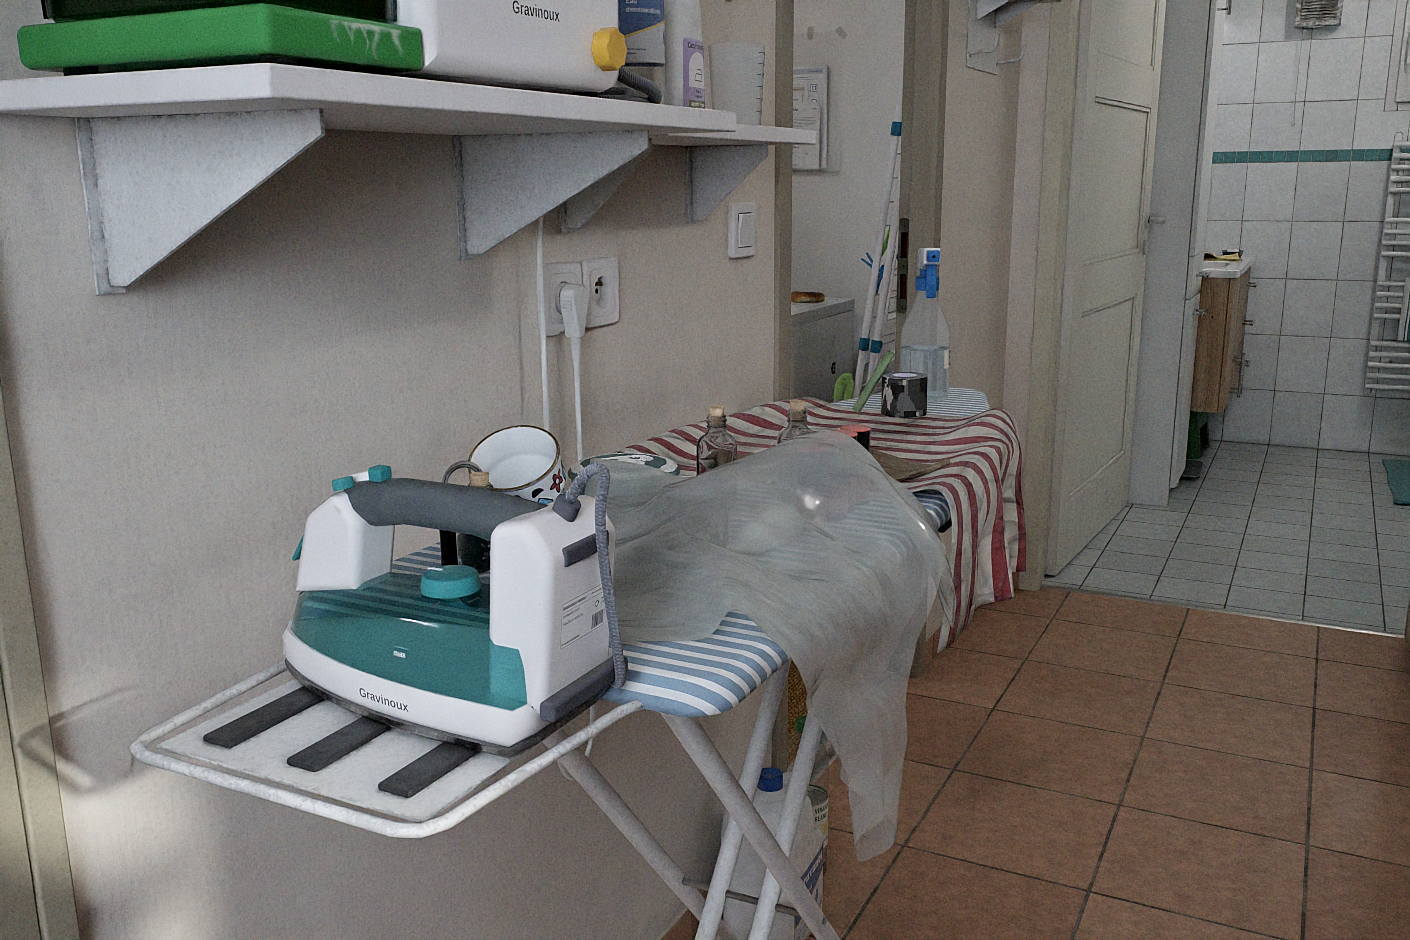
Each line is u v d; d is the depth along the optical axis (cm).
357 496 78.4
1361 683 293.4
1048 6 325.7
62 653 90.5
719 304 182.4
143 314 93.8
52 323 87.2
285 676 110.8
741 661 82.0
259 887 110.6
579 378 144.9
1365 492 469.8
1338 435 540.5
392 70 82.0
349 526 78.3
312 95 70.8
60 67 78.9
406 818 66.1
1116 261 393.3
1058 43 325.5
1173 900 206.0
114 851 96.3
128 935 98.3
